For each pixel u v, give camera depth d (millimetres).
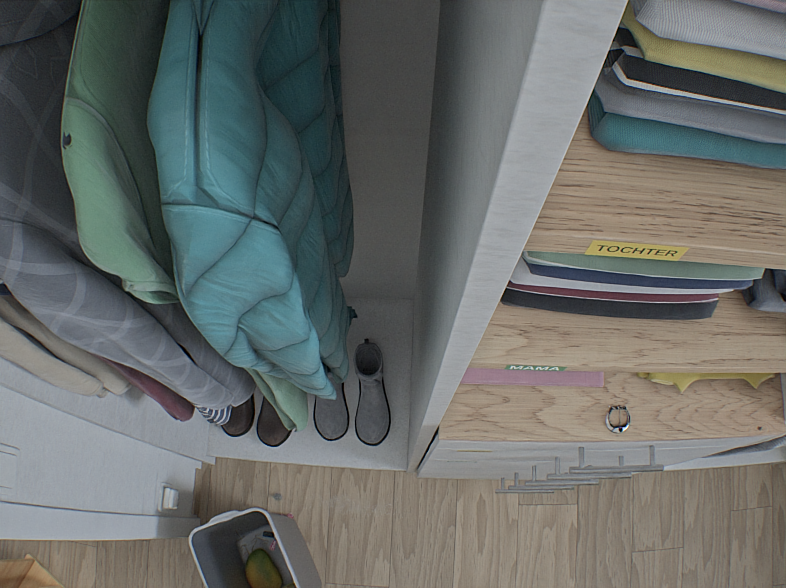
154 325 571
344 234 899
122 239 364
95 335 547
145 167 395
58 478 943
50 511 884
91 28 302
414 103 987
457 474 1509
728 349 555
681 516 1703
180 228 353
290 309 470
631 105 287
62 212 411
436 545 1703
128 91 351
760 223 310
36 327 696
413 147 1112
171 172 321
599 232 308
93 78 309
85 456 1054
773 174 323
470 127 349
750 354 553
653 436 839
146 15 360
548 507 1735
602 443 871
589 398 862
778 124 287
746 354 553
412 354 1741
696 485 1737
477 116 314
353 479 1777
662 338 561
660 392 862
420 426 904
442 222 595
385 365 1799
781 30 215
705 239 306
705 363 551
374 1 771
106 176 328
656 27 226
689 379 853
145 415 1263
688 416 847
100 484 1112
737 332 562
